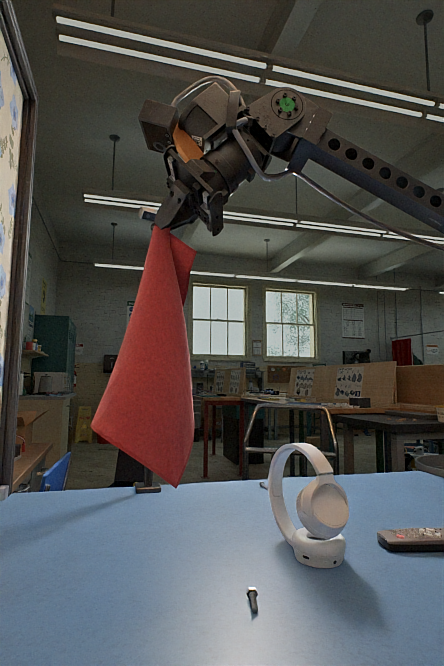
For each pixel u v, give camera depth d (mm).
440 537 659
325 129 552
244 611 474
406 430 2254
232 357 8266
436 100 2714
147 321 489
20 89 1001
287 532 683
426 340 9510
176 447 480
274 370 8390
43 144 4472
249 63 2374
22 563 592
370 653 403
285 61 2374
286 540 675
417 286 9616
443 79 3460
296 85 2607
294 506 874
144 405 460
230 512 830
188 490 993
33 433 4157
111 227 6893
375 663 389
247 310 8413
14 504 870
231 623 451
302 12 2514
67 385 5411
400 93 2684
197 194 496
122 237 7372
